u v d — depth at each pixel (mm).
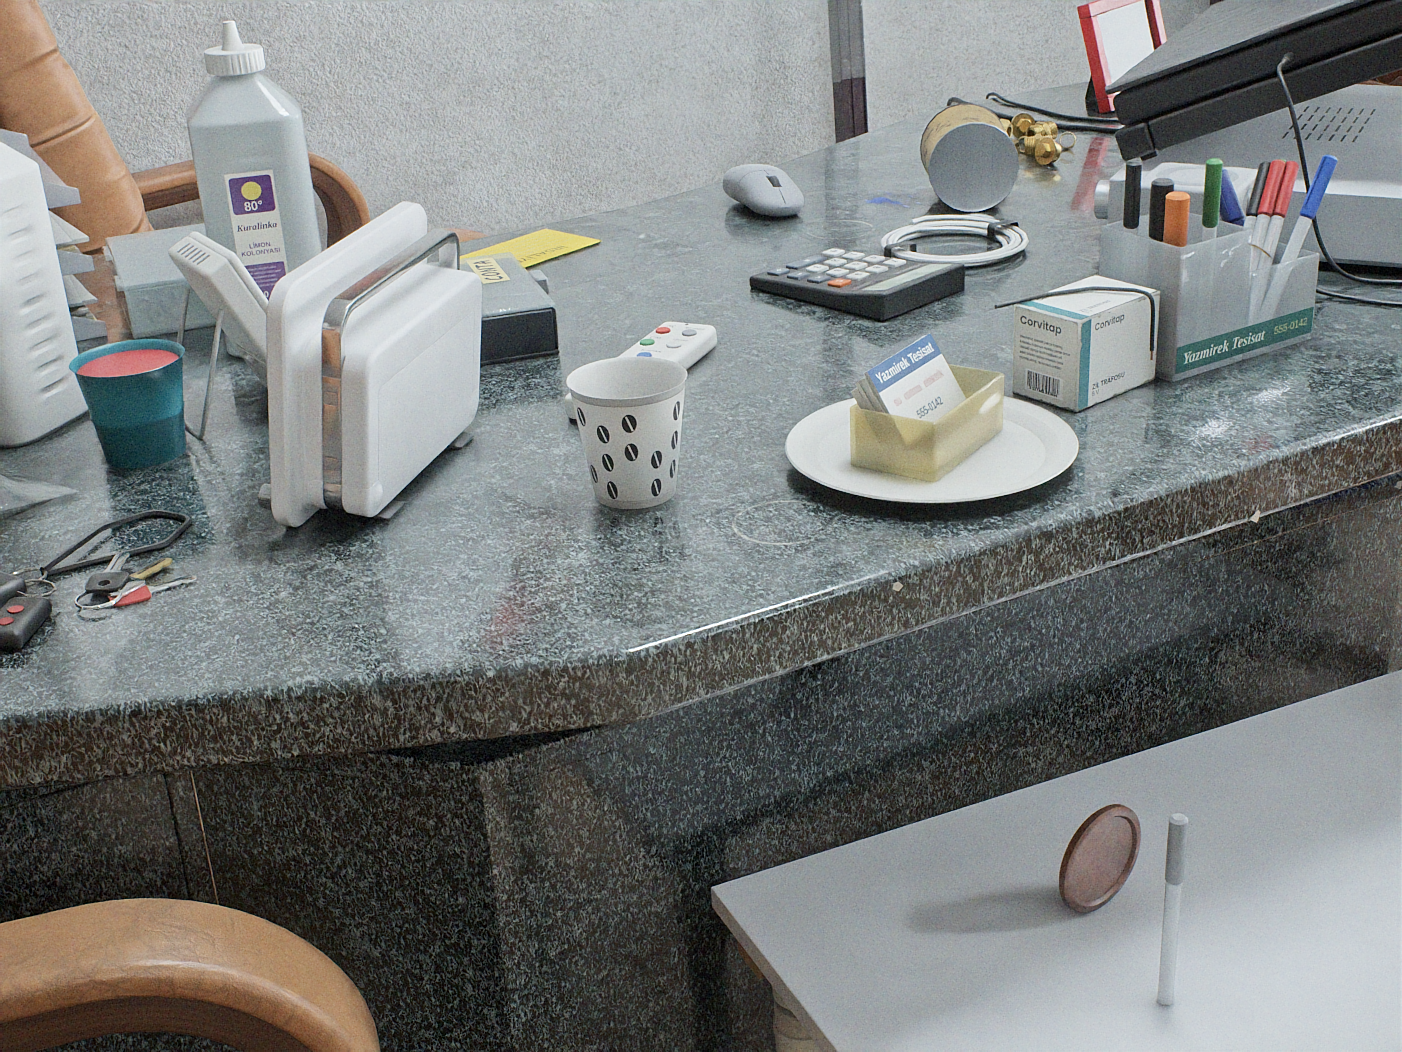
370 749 954
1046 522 1071
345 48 2572
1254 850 1296
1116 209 1533
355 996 956
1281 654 1555
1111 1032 1131
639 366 1139
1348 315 1376
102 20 2404
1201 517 1131
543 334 1377
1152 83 1512
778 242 1636
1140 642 1464
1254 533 1477
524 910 1257
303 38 2539
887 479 1125
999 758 1433
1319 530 1521
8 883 1238
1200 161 1563
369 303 1128
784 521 1088
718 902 1281
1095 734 1477
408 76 2630
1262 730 1441
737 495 1127
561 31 2718
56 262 1270
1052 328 1216
